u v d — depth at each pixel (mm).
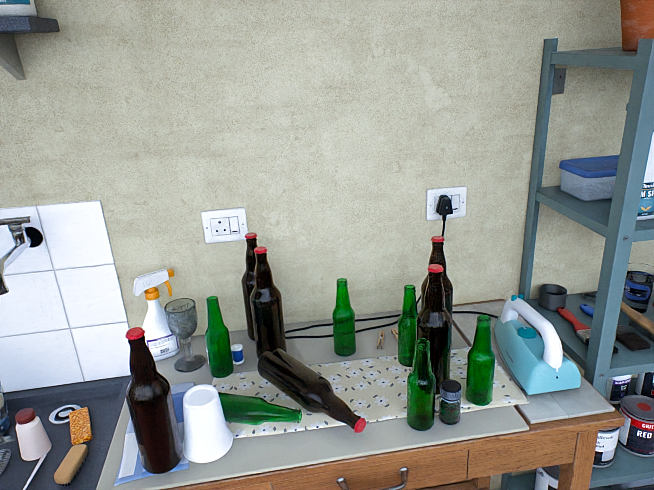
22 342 1332
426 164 1333
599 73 1317
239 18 1143
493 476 1782
